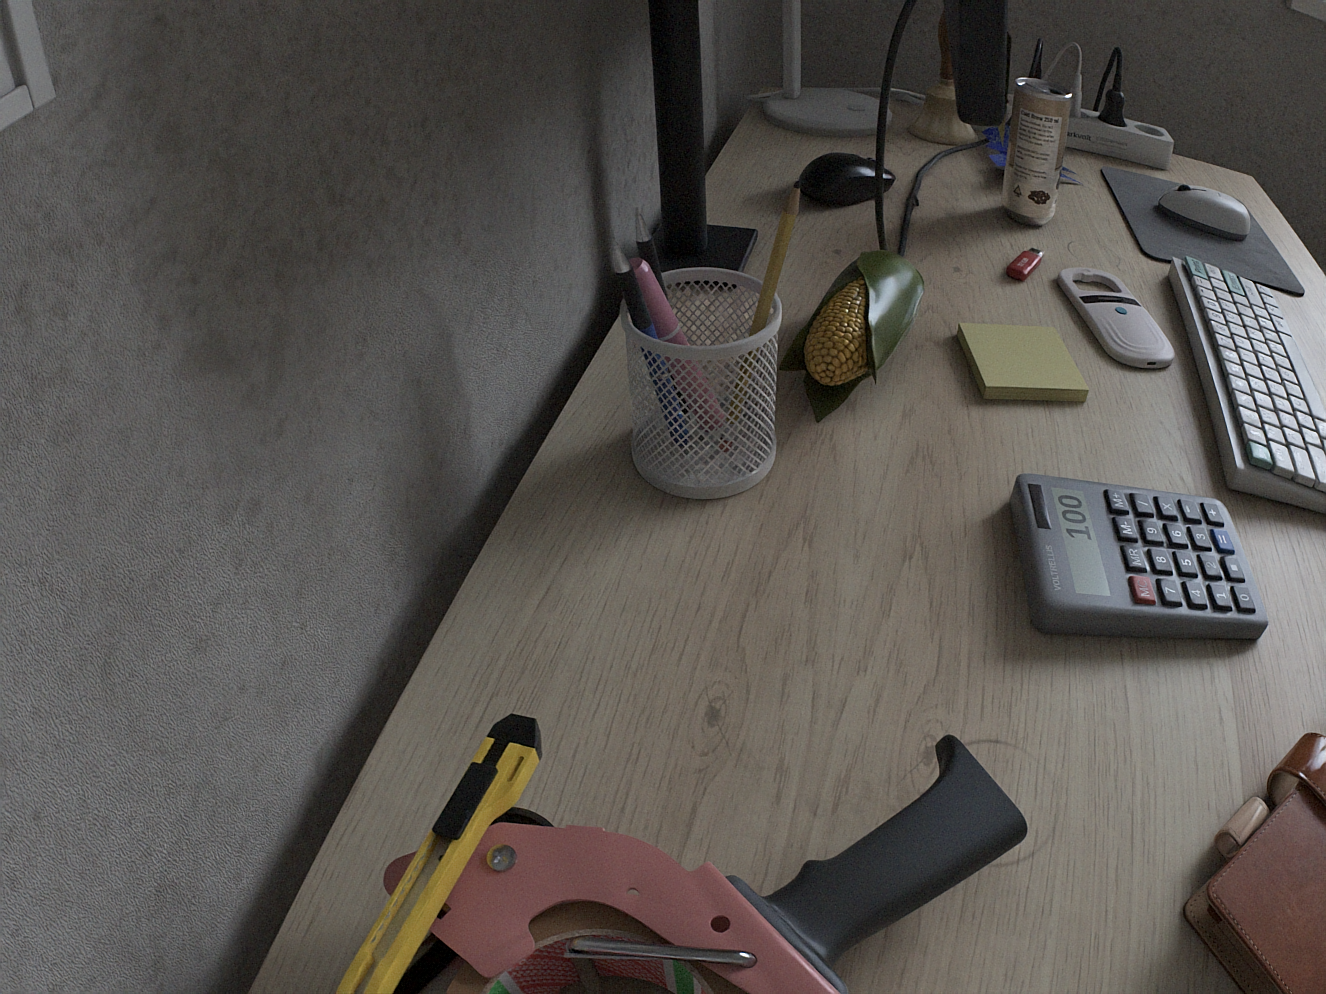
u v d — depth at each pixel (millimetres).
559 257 578
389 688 449
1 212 179
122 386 242
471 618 430
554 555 457
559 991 288
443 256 429
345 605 397
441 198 415
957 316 602
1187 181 818
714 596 431
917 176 780
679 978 263
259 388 312
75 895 234
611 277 688
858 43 1158
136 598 262
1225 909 257
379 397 398
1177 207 716
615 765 366
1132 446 490
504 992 255
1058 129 639
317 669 380
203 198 259
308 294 330
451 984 246
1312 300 627
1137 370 548
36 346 204
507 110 460
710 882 263
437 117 392
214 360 284
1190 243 690
